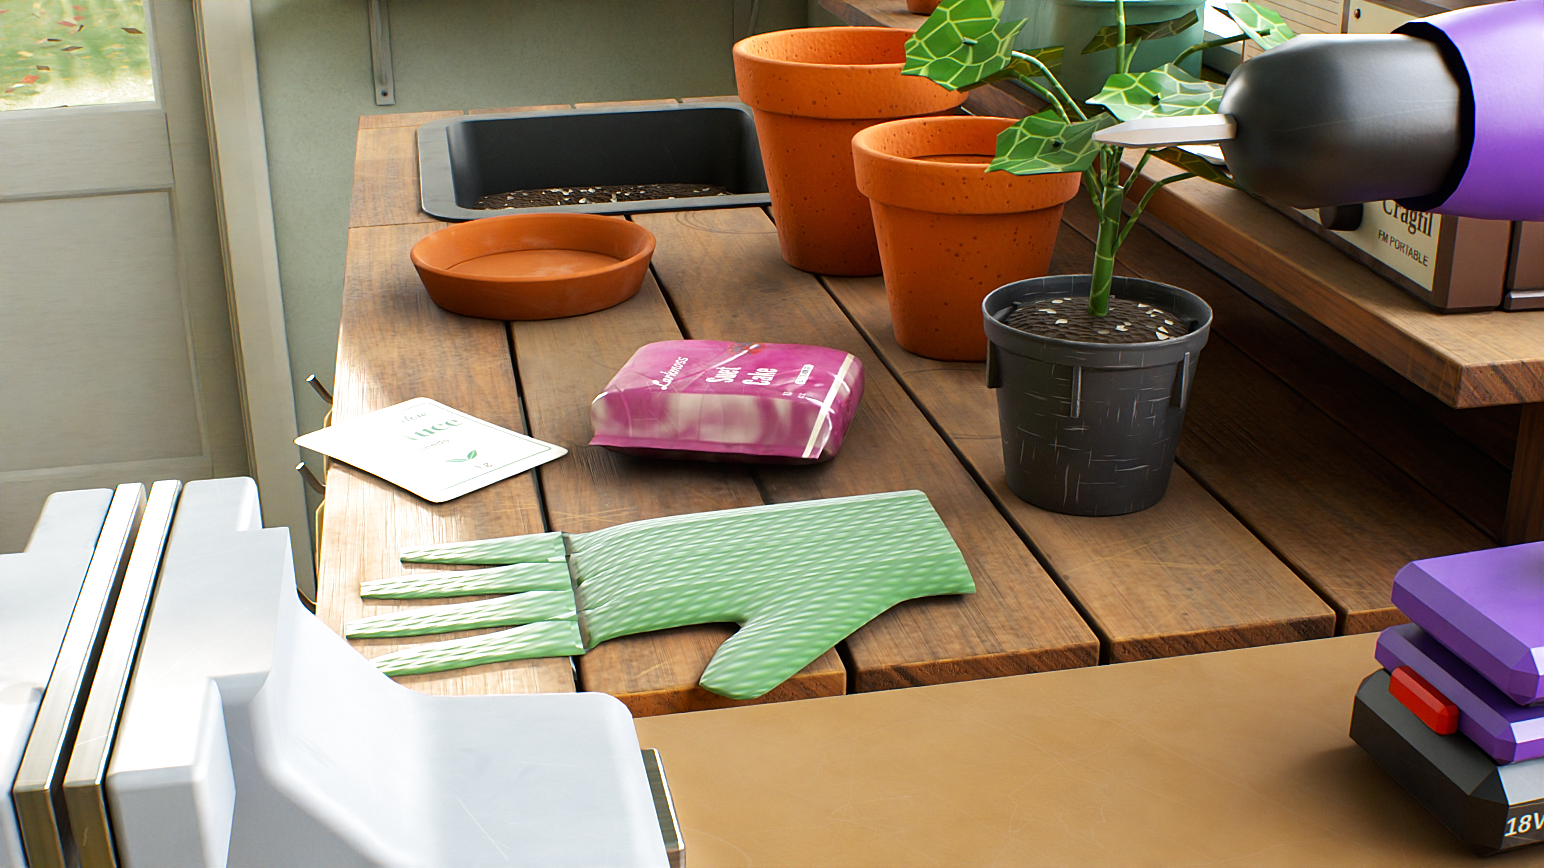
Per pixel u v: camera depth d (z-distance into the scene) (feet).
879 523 2.372
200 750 1.062
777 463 2.661
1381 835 1.652
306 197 7.648
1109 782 1.750
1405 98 1.336
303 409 7.999
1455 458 2.680
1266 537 2.433
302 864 1.193
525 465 2.680
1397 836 1.650
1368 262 2.465
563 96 7.705
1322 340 3.177
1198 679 1.937
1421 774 1.651
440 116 5.187
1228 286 3.521
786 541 2.332
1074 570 2.341
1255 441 2.754
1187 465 2.679
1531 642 1.549
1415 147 1.347
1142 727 1.846
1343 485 2.590
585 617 2.214
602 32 7.634
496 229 3.706
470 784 1.325
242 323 7.767
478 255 3.677
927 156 3.265
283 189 7.615
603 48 7.661
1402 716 1.692
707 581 2.245
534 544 2.422
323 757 1.223
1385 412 2.864
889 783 1.755
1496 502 2.524
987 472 2.653
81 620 1.218
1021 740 1.827
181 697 1.119
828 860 1.636
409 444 2.754
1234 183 2.234
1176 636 2.180
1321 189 1.360
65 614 1.227
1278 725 1.843
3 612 1.230
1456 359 2.133
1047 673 1.956
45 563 1.304
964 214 2.935
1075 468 2.461
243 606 1.237
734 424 2.634
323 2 7.358
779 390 2.657
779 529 2.364
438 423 2.837
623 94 7.753
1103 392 2.393
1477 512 2.493
